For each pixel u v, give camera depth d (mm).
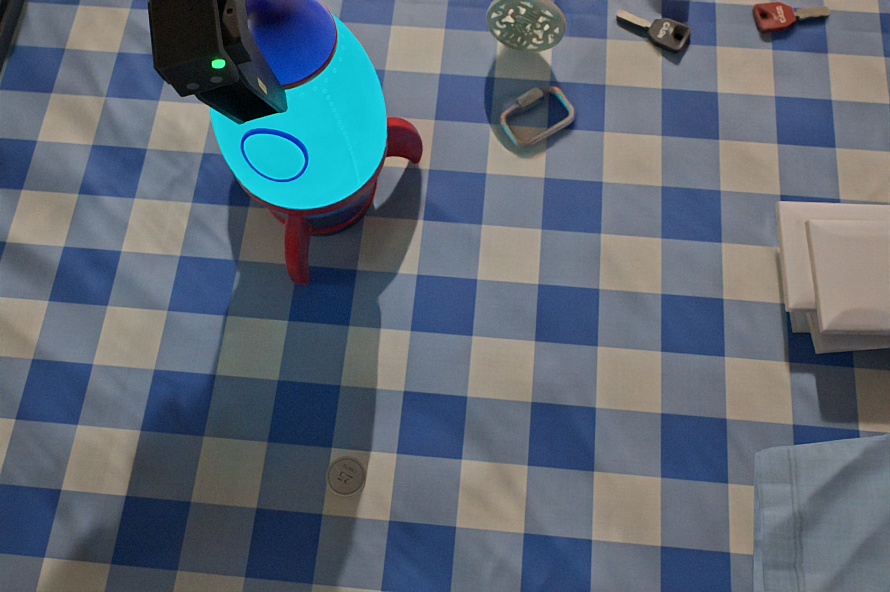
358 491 522
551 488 522
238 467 530
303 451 533
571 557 507
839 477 519
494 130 615
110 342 562
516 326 561
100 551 514
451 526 515
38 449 537
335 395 546
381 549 511
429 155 608
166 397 548
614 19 648
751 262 574
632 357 551
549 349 554
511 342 557
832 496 515
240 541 514
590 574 504
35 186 605
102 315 569
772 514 512
